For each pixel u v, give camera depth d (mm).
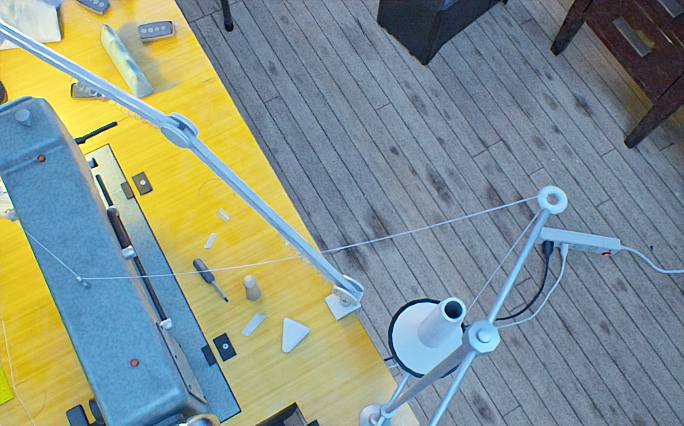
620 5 1800
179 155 1162
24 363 1030
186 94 1206
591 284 1891
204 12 2189
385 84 2108
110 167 1150
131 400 785
